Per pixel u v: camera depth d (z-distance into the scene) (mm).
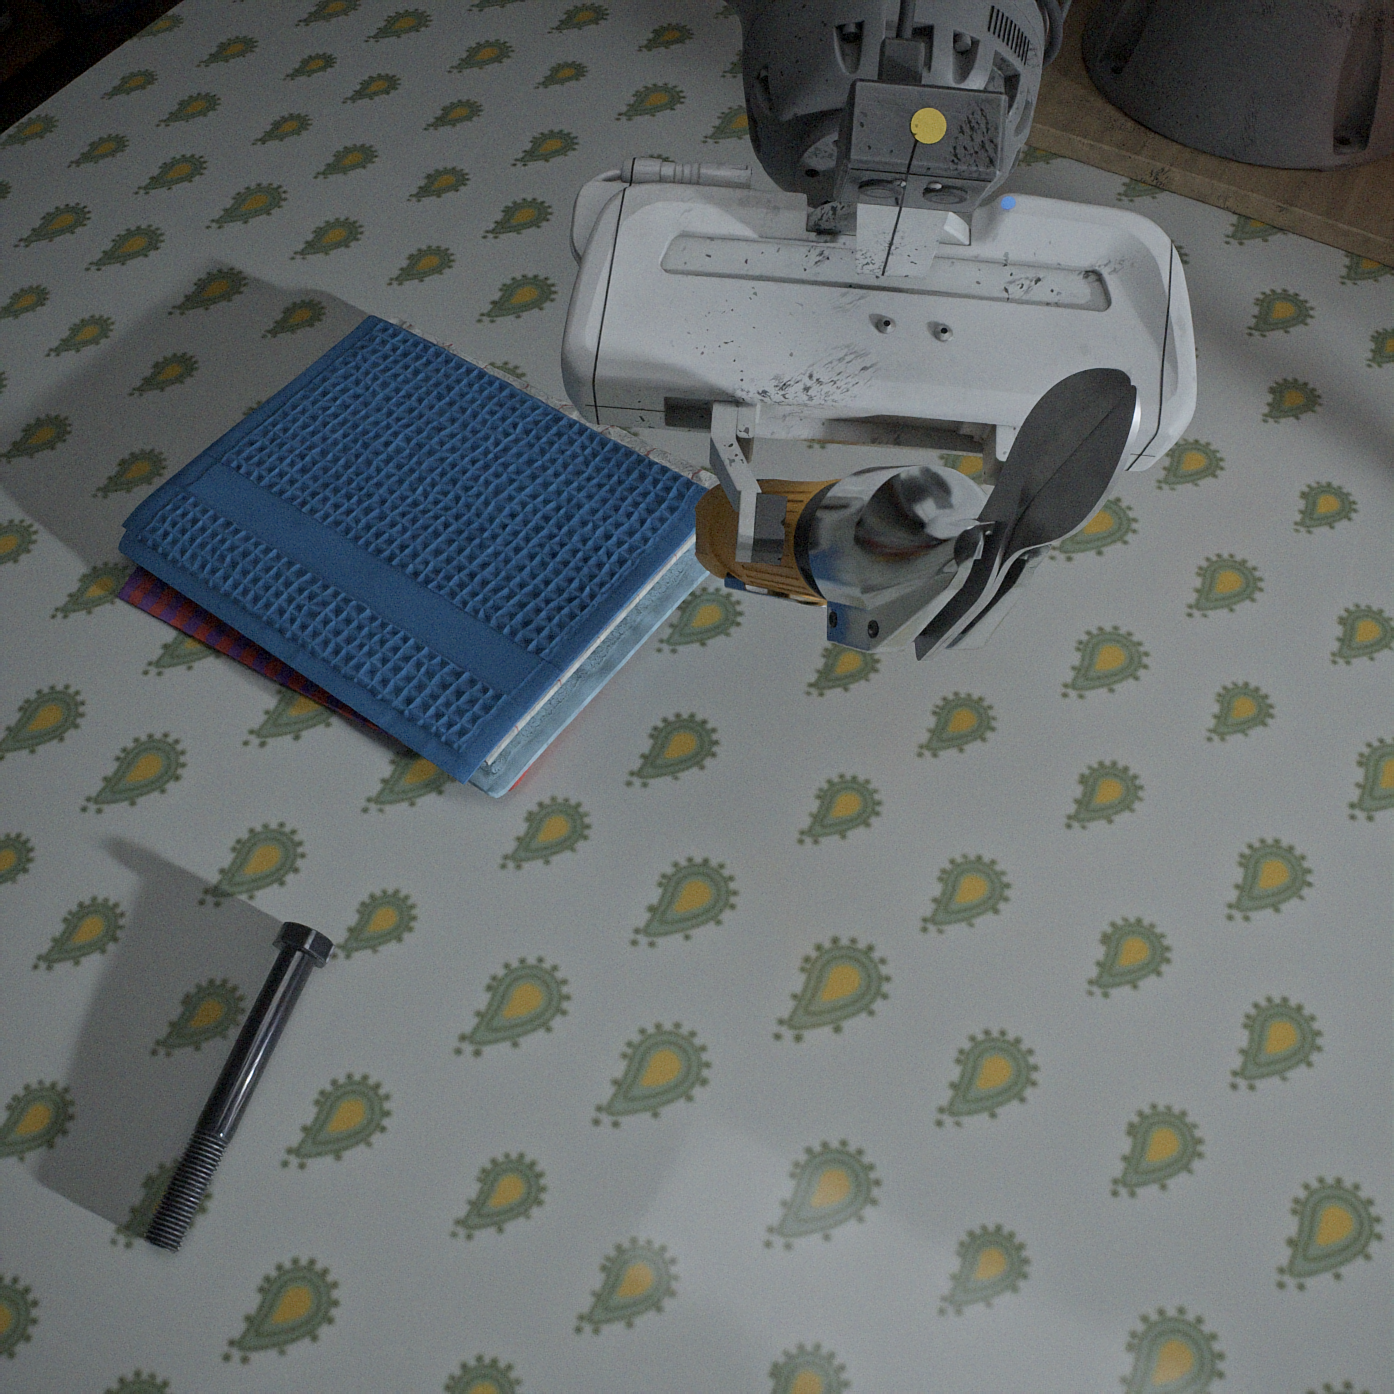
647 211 437
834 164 455
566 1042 578
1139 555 706
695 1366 507
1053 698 661
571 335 429
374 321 784
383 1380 508
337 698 669
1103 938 594
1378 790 627
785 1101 561
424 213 882
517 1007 588
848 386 426
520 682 644
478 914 612
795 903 609
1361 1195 529
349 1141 558
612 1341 513
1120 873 610
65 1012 593
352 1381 508
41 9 2302
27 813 649
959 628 376
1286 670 665
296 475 721
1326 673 663
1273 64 809
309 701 677
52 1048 584
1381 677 660
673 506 697
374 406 747
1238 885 604
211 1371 511
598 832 632
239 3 1043
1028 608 691
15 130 965
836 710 662
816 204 479
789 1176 544
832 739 654
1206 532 713
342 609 671
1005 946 594
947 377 426
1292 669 665
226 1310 523
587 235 451
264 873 627
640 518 695
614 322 429
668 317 430
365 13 1024
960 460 746
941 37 419
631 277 433
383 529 698
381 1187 548
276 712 675
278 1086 572
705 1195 542
